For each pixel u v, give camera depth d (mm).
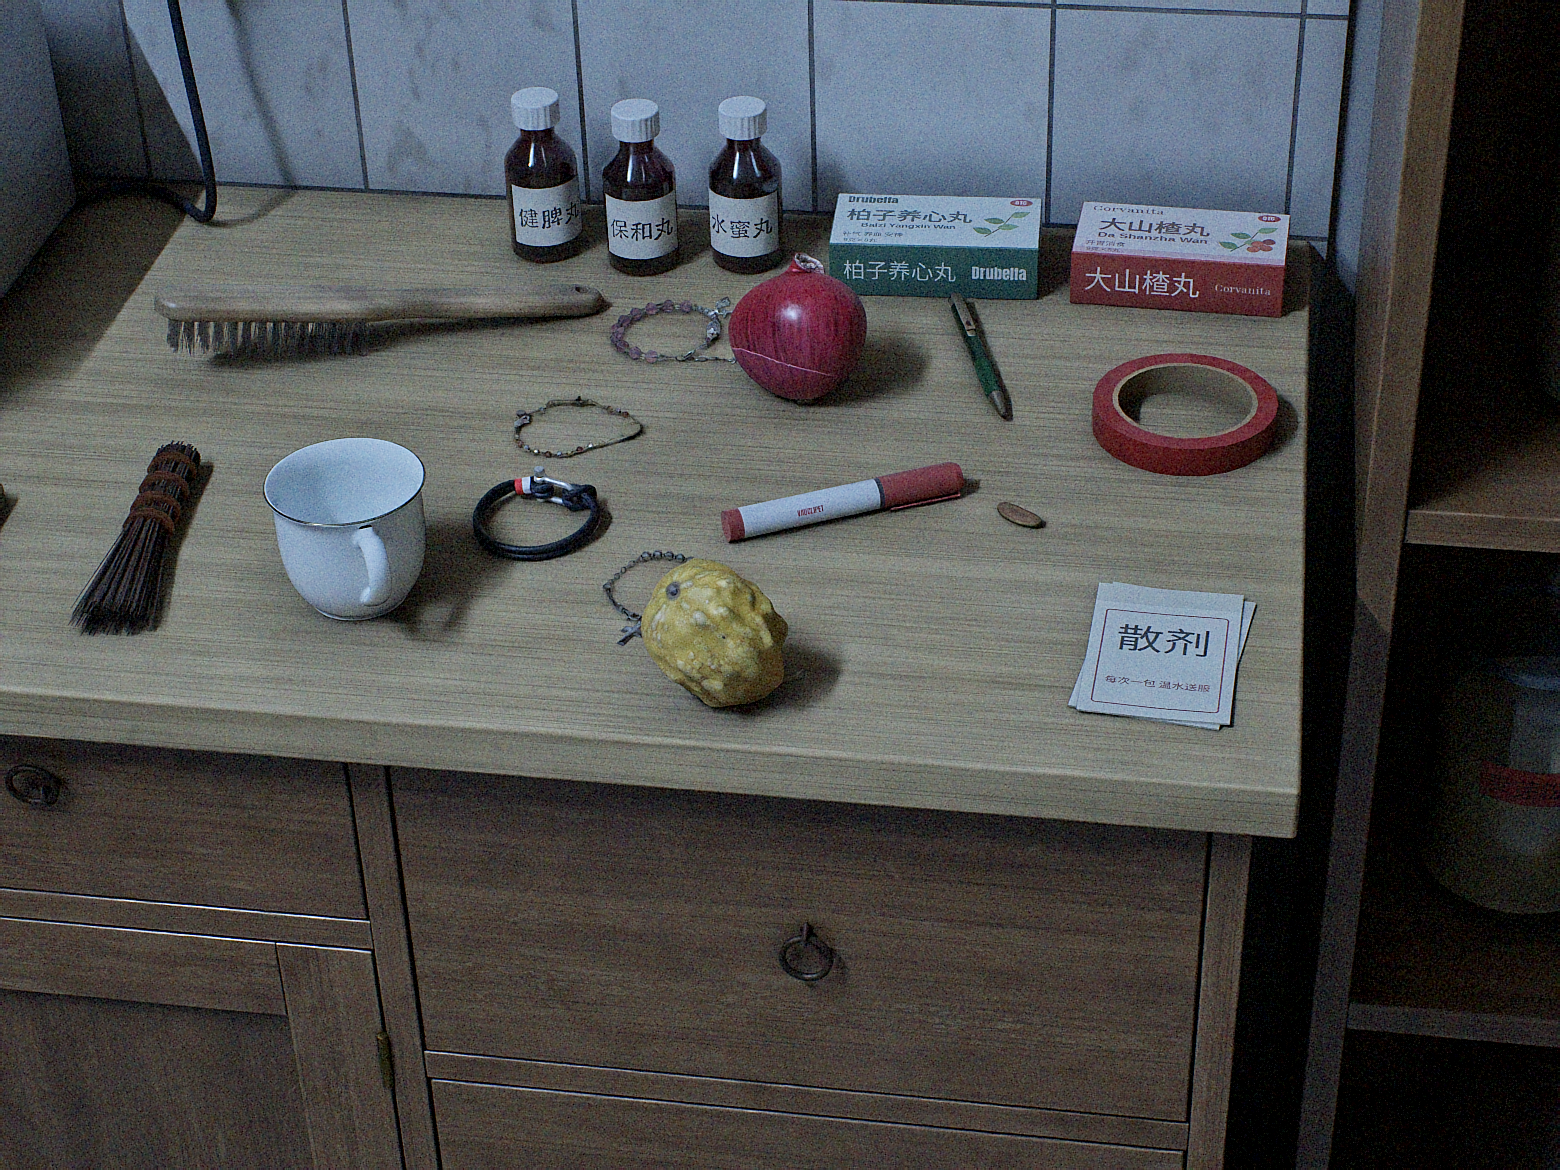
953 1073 1558
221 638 1497
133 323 1770
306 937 1577
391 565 1481
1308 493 1932
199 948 1596
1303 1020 1843
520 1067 1609
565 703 1443
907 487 1570
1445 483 1565
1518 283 1742
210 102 1887
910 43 1783
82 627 1508
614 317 1759
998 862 1467
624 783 1436
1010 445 1628
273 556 1557
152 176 1926
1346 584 1683
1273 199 1805
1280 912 2145
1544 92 1732
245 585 1535
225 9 1846
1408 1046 2188
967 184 1833
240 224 1873
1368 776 1647
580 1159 1644
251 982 1605
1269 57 1751
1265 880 2121
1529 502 1548
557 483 1580
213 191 1838
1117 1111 1555
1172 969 1490
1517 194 1773
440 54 1840
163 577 1544
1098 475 1600
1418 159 1424
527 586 1527
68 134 1918
